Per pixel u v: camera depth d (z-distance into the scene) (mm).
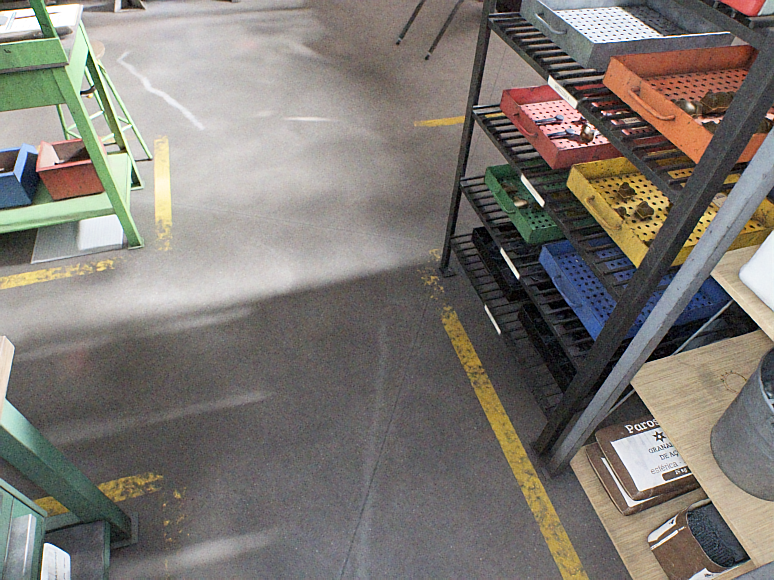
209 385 1911
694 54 1229
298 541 1565
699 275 970
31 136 2943
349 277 2303
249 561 1521
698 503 1359
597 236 1320
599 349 1305
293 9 4335
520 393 1944
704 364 1310
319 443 1780
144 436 1767
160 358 1980
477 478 1720
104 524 1389
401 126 3157
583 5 1515
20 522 957
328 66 3652
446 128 3164
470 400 1916
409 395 1920
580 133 1584
